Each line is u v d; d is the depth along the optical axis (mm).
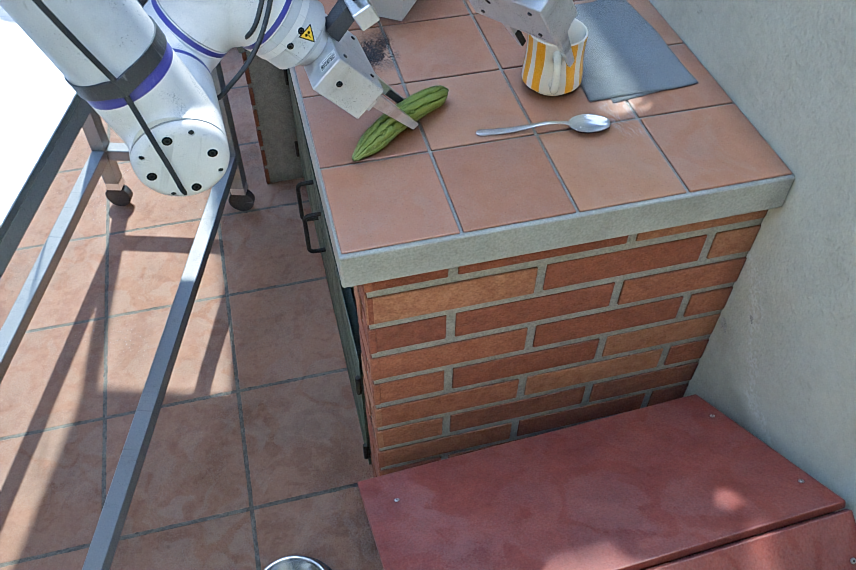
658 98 1165
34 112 1162
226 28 884
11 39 1287
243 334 1954
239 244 2154
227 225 2201
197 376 1872
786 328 1147
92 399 1829
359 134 1106
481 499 1145
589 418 1474
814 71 991
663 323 1294
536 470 1196
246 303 2018
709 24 1195
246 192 2194
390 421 1304
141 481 1695
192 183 835
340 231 982
